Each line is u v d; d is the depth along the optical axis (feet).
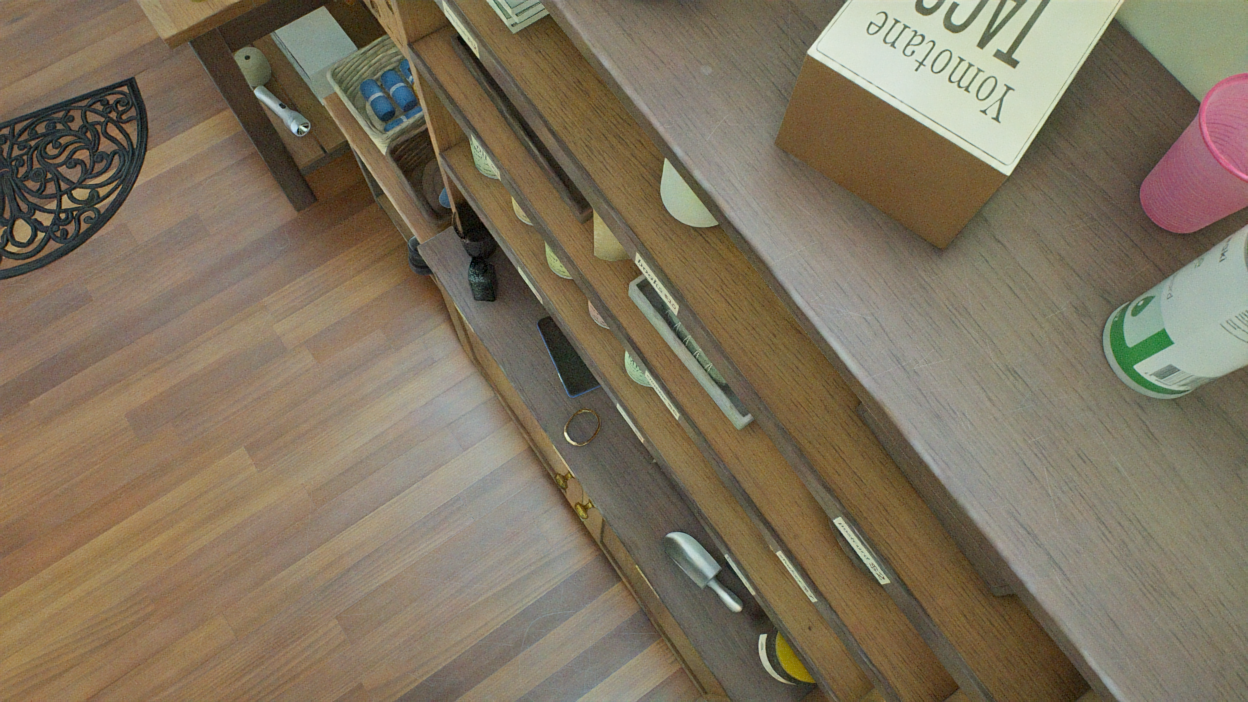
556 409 5.119
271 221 7.632
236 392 7.160
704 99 1.883
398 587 6.742
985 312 1.757
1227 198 1.653
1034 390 1.710
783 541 3.176
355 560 6.792
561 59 2.835
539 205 3.548
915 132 1.570
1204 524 1.642
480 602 6.731
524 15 2.768
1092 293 1.778
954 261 1.788
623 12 1.944
